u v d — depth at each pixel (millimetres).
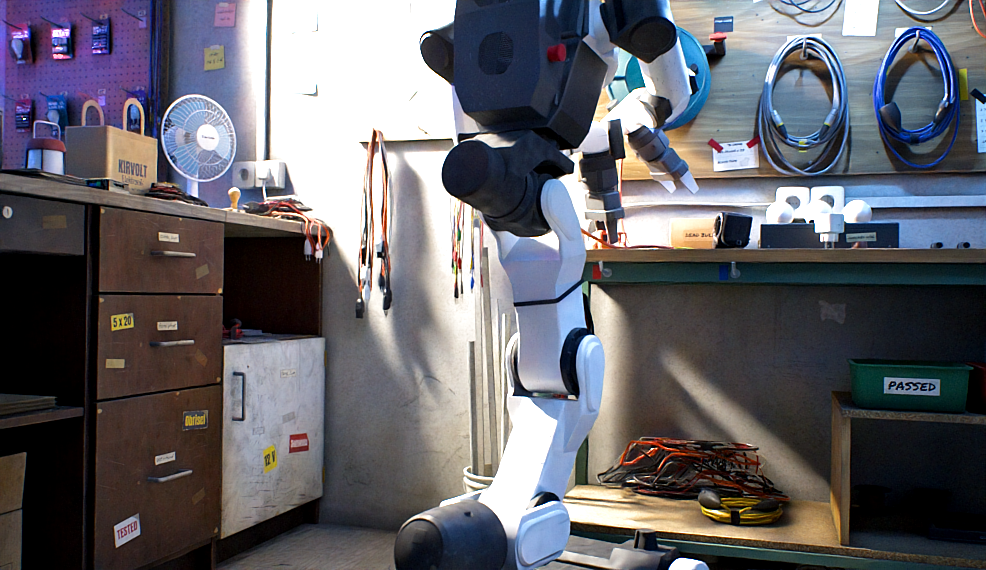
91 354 1921
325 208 2898
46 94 3212
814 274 1980
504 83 1707
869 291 2408
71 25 3181
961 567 1895
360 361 2857
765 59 2475
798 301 2462
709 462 2447
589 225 2631
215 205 3022
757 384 2493
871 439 2404
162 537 2125
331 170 2893
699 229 2380
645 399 2585
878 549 1956
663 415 2570
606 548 1958
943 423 2352
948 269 1899
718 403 2524
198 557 2357
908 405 1954
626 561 1854
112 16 3128
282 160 2947
